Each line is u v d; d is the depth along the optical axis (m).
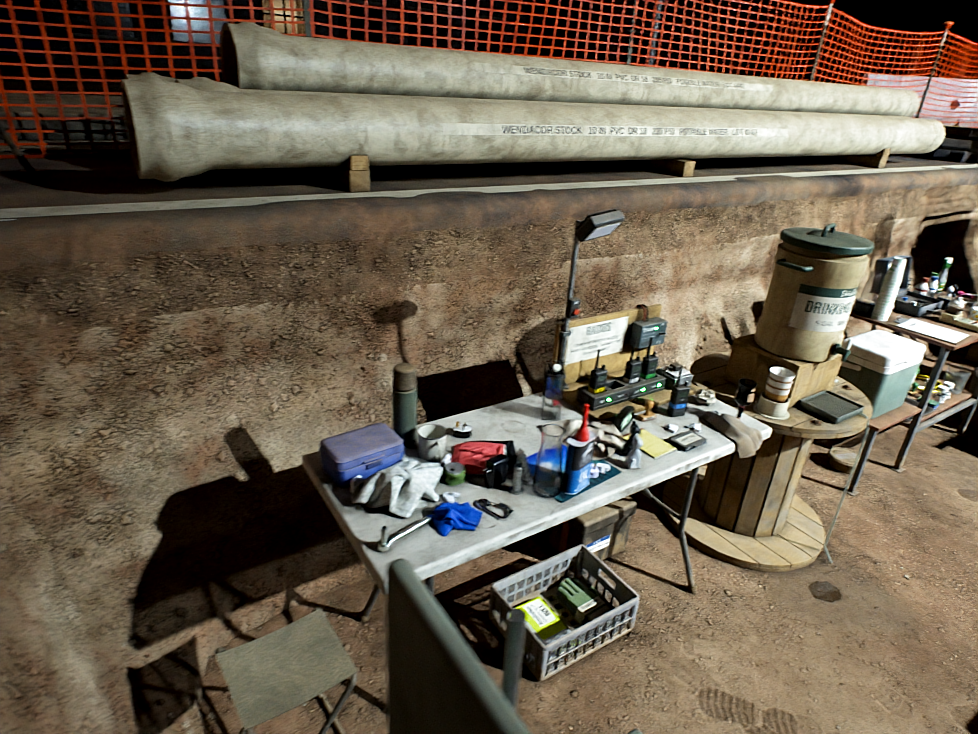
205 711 1.899
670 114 3.502
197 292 2.135
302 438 2.414
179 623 2.065
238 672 1.589
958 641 2.320
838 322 2.331
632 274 3.272
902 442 3.651
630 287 3.285
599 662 2.142
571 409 2.246
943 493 3.198
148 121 2.100
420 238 2.522
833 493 3.141
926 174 4.757
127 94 2.091
